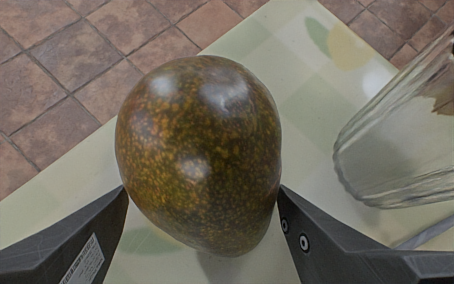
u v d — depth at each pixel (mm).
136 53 1029
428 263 57
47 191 148
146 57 1029
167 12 1091
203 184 86
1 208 144
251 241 118
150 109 83
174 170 84
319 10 203
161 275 145
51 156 897
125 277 142
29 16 1013
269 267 153
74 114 942
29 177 874
